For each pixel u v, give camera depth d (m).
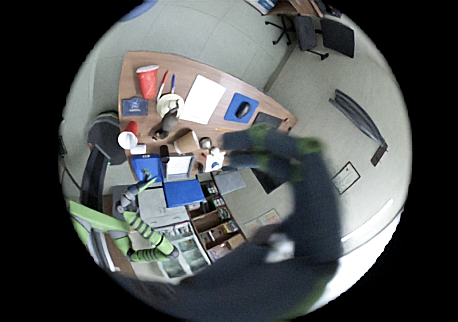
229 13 0.394
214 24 0.477
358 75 0.372
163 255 0.308
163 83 0.276
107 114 0.429
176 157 0.577
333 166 0.808
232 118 0.595
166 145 0.485
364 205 0.438
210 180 2.629
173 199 0.851
